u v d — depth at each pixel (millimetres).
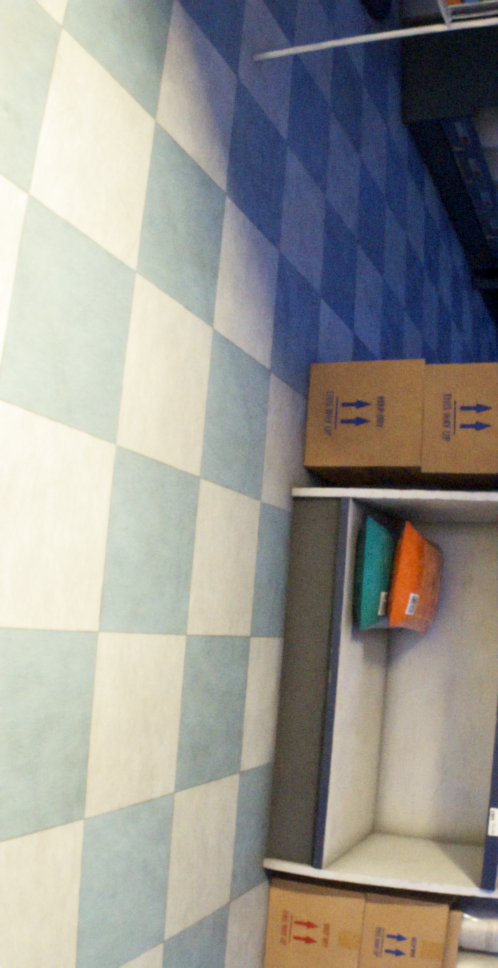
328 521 2065
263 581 1944
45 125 1190
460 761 2243
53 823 1222
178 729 1581
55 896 1218
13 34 1108
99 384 1341
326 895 1944
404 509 2179
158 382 1509
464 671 2285
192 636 1632
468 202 3854
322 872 1896
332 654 1980
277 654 2025
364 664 2163
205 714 1683
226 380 1761
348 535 2023
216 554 1725
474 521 2311
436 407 2062
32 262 1179
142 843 1456
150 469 1488
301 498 2104
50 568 1229
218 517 1732
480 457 1999
